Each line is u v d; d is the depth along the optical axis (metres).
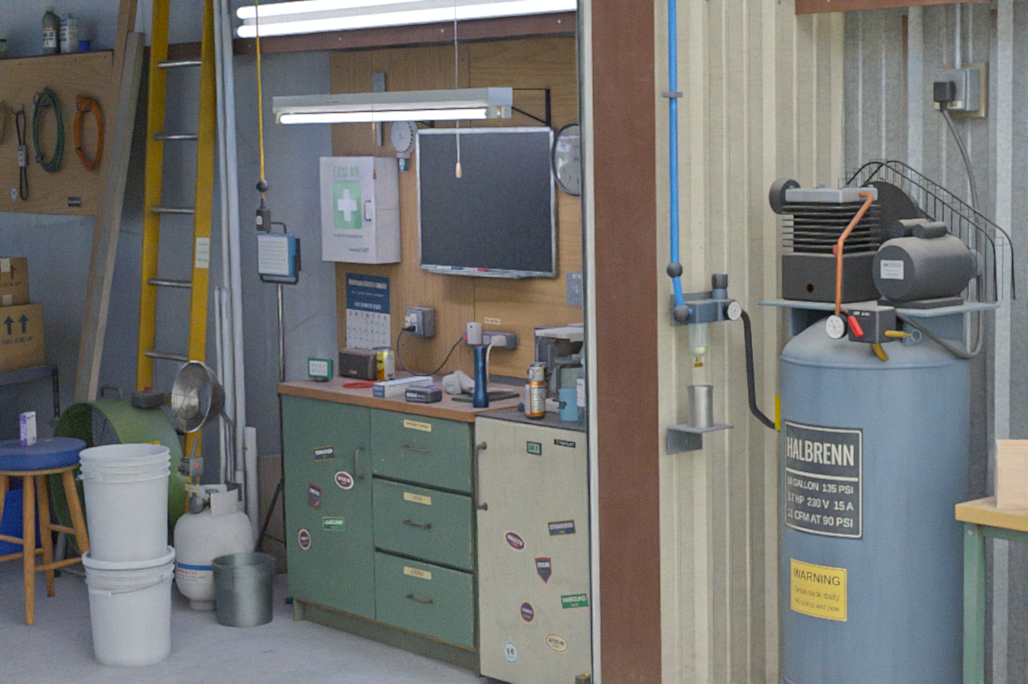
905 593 5.175
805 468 5.245
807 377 5.213
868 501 5.152
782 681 5.512
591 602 5.829
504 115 6.358
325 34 7.445
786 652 5.401
